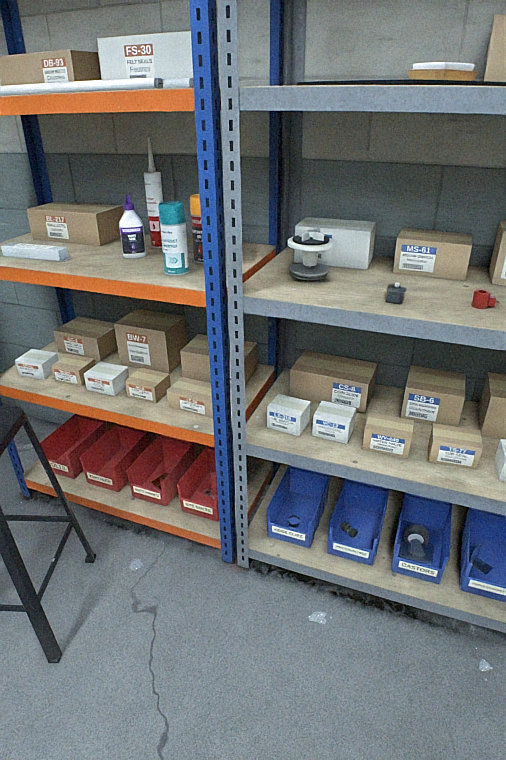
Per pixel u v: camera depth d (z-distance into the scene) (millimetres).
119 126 1516
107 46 1244
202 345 1645
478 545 1476
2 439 1160
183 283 1212
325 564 1504
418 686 1272
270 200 1453
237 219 1047
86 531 1755
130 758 1132
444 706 1226
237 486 1438
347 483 1660
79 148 1602
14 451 1783
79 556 1658
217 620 1450
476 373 1479
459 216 1291
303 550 1552
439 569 1400
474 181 1239
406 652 1355
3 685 1278
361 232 1256
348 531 1591
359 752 1139
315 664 1331
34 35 1470
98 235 1512
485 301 1046
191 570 1608
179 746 1155
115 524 1784
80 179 1657
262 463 1924
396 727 1186
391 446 1280
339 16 1172
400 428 1279
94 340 1730
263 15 1229
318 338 1619
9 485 1966
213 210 1057
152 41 1201
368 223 1326
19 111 1113
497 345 975
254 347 1640
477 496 1160
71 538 1727
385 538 1590
